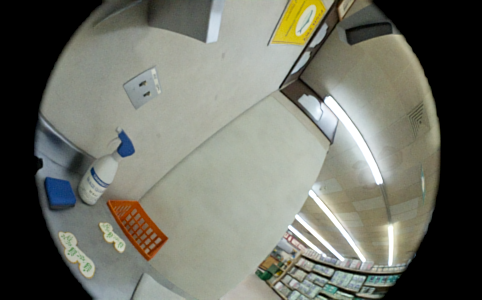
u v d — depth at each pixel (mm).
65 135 91
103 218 199
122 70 176
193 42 279
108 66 130
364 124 1448
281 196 1048
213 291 601
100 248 106
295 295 1816
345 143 2005
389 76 556
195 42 284
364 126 1467
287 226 957
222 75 548
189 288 567
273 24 398
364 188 2049
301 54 998
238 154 1094
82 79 79
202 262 705
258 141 1190
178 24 99
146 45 176
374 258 2214
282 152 1214
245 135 1179
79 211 107
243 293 1619
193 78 426
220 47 376
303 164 1230
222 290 621
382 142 1249
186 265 662
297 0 241
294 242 6619
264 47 556
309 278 2172
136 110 317
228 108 930
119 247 174
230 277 692
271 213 973
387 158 1246
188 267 659
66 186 81
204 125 842
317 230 5360
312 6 303
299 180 1149
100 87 147
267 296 1904
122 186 486
